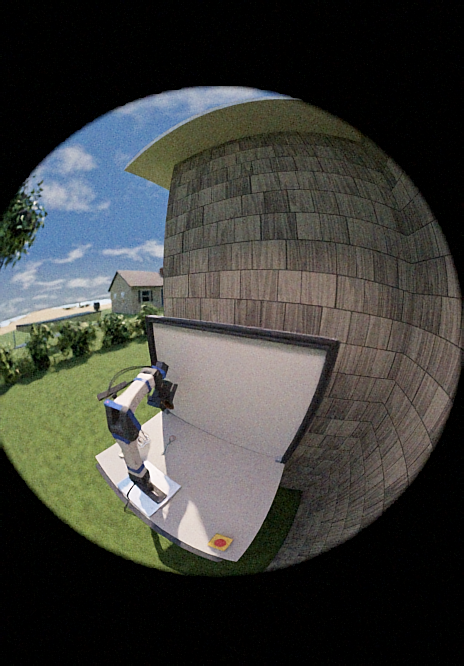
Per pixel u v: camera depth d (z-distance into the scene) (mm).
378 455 199
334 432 514
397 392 266
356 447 404
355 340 427
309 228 423
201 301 759
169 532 147
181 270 782
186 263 754
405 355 266
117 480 330
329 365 352
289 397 459
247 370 521
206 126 242
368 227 276
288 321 565
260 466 505
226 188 528
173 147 408
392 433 190
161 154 456
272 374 475
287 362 441
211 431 718
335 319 462
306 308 516
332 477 435
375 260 307
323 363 380
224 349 550
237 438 633
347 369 461
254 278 596
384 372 354
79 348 3196
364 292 371
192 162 549
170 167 628
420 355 164
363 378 420
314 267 461
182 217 697
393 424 212
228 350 542
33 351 1706
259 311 619
